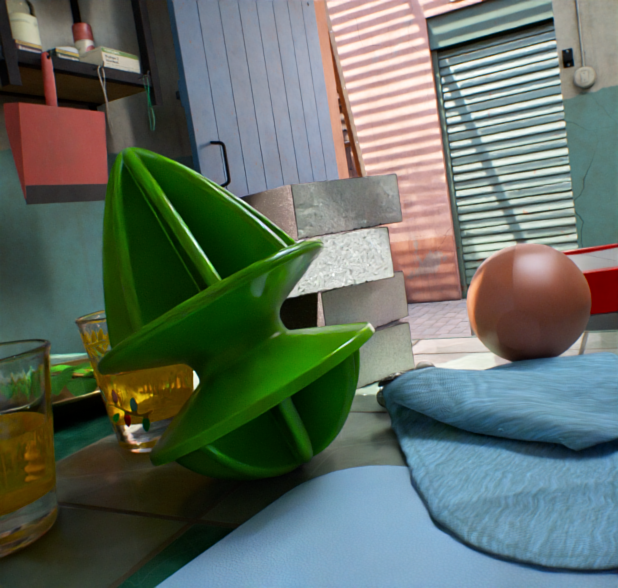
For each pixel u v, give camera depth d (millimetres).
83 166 1468
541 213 5429
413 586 138
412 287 5965
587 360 273
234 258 208
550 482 171
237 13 2063
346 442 239
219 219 207
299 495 192
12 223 1608
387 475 197
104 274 212
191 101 1818
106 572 169
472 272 5785
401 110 5752
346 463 218
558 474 177
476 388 225
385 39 5716
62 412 334
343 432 250
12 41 1350
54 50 1505
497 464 190
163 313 196
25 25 1544
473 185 5647
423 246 5850
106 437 291
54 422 332
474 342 370
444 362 335
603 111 2142
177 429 192
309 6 2517
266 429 207
